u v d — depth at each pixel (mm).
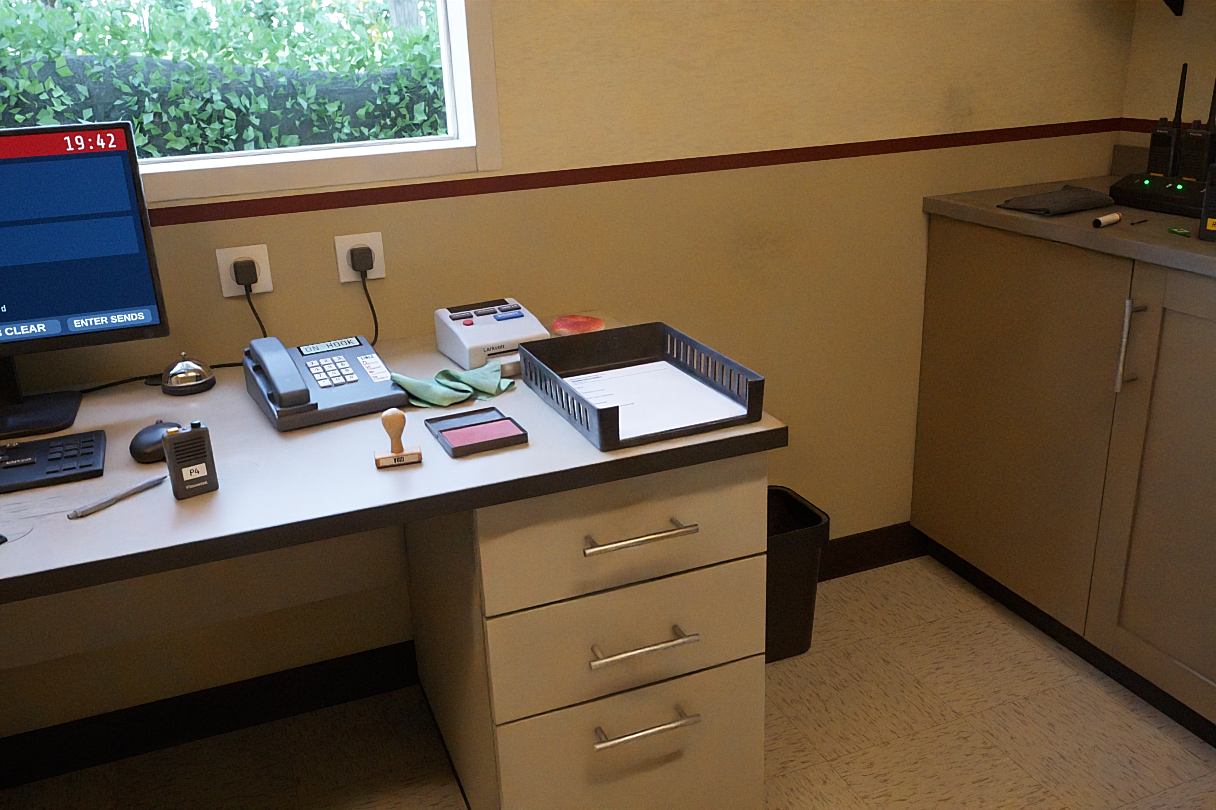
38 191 1522
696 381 1629
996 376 2211
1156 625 1929
